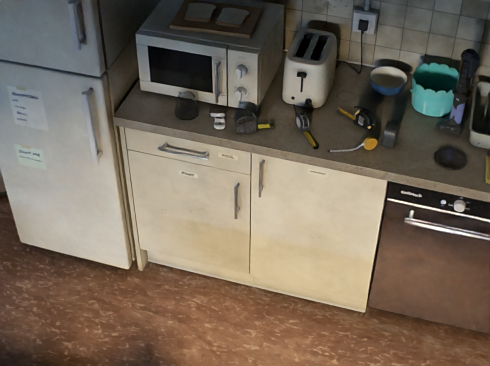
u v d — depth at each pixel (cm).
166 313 338.1
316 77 285.0
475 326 316.8
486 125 286.9
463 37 294.6
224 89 288.2
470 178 267.6
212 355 322.5
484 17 286.4
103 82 281.6
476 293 303.9
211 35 281.9
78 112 293.3
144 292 346.4
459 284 303.3
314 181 288.0
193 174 304.0
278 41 300.9
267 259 324.6
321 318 336.8
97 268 356.2
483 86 297.7
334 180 284.8
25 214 345.7
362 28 297.0
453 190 266.2
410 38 302.0
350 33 308.6
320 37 298.0
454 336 329.7
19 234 357.4
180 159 300.8
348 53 315.1
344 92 302.6
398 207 286.1
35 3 264.3
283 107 295.4
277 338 329.0
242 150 282.7
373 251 303.2
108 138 298.2
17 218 349.5
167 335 329.6
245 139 281.6
